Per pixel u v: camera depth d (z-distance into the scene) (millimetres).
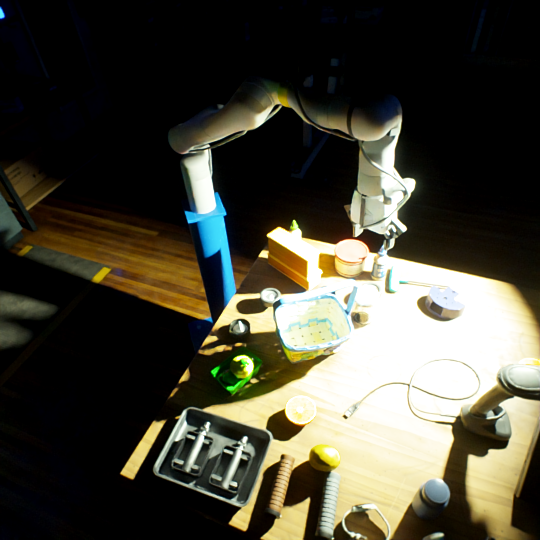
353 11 4588
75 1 3445
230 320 1252
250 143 3658
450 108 3883
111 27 3570
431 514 828
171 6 3836
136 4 3703
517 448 954
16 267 2737
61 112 3605
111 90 4034
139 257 2739
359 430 1003
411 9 4587
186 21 4083
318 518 864
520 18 4071
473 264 2524
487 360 1111
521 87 4091
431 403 1039
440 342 1158
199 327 2292
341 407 1045
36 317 2434
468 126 3640
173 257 2720
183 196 3176
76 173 3488
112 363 2192
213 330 1231
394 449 968
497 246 2616
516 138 3462
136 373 2143
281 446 988
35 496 1763
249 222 2919
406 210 2909
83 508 1720
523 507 872
